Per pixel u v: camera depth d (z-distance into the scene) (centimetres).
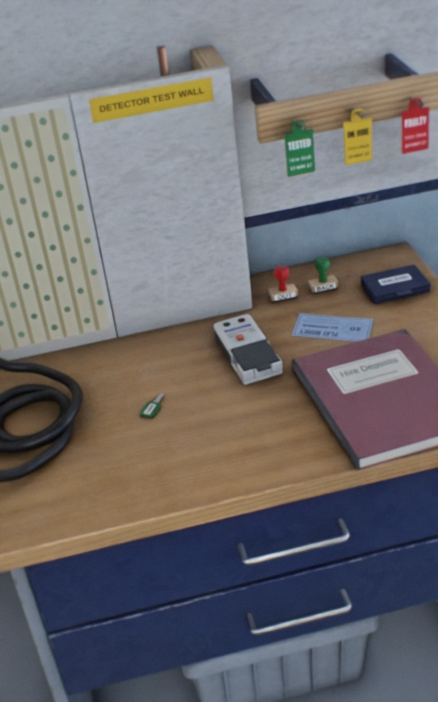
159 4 152.3
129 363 164.1
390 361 152.8
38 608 140.6
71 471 142.7
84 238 158.7
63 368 165.1
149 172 154.7
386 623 206.8
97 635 145.1
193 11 154.1
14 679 165.1
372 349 156.1
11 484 141.8
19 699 161.6
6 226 154.3
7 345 167.0
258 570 145.0
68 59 154.0
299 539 143.2
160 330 171.6
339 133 172.2
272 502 136.0
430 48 166.9
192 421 149.3
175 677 201.3
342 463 137.7
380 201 182.1
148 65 157.4
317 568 148.2
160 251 163.3
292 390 153.0
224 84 149.2
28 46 151.5
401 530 147.2
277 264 184.9
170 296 168.8
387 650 201.1
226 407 151.2
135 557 137.5
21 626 174.5
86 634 144.5
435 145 177.9
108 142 150.3
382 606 156.8
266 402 151.2
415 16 163.0
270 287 179.5
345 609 148.9
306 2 157.4
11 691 163.1
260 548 142.4
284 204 177.8
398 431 138.8
